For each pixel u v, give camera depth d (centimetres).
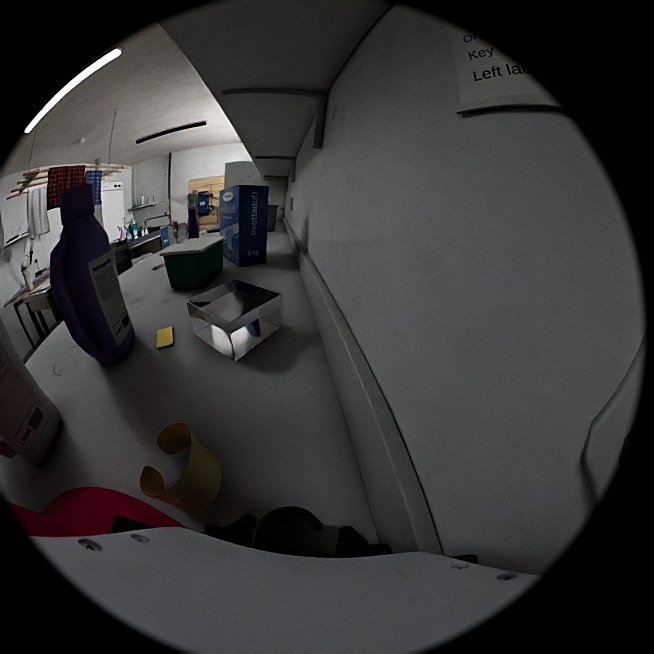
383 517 9.5
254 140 57.1
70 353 19.7
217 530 5.7
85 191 9.4
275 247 82.2
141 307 34.2
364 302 19.5
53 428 8.3
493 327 6.0
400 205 11.9
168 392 19.4
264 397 21.1
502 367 5.4
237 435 16.9
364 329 19.6
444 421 8.5
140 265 59.9
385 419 13.2
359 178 17.9
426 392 10.4
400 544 6.7
